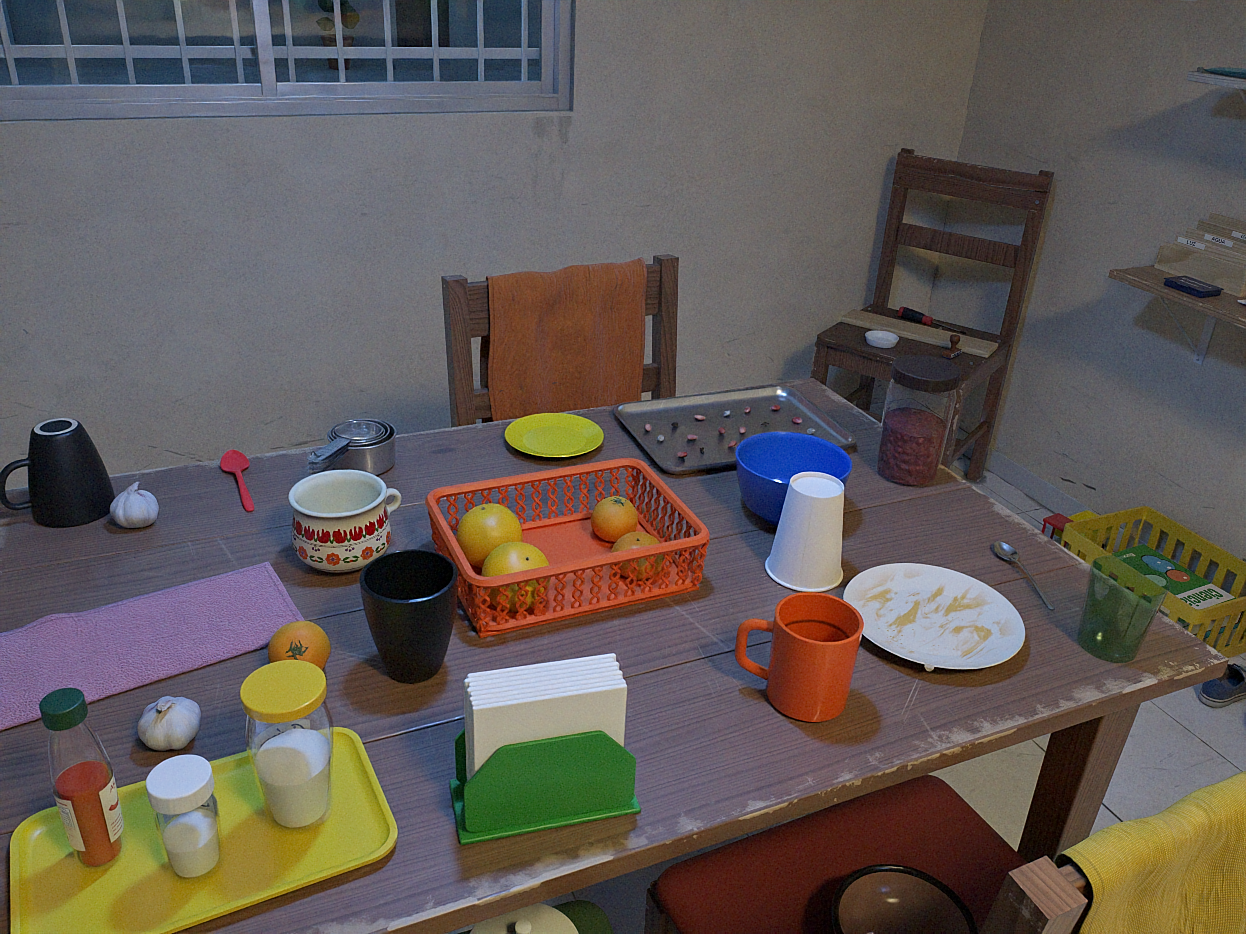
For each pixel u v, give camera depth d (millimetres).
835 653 918
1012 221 2882
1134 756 2026
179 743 872
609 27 2443
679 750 919
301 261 2392
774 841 1202
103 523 1207
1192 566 2518
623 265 1730
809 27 2656
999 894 634
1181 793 1942
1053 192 2735
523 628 1067
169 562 1142
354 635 1043
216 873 774
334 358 2528
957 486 1395
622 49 2480
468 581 1018
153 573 1122
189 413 2442
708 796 872
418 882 780
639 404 1548
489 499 1199
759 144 2748
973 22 2852
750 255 2893
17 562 1128
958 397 2583
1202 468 2452
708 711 967
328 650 973
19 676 954
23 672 960
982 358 2666
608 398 1803
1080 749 1155
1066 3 2607
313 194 2336
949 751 938
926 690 1010
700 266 2841
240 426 2507
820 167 2858
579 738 802
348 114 2309
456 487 1174
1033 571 1214
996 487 3010
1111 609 1151
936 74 2878
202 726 917
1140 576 2285
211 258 2307
